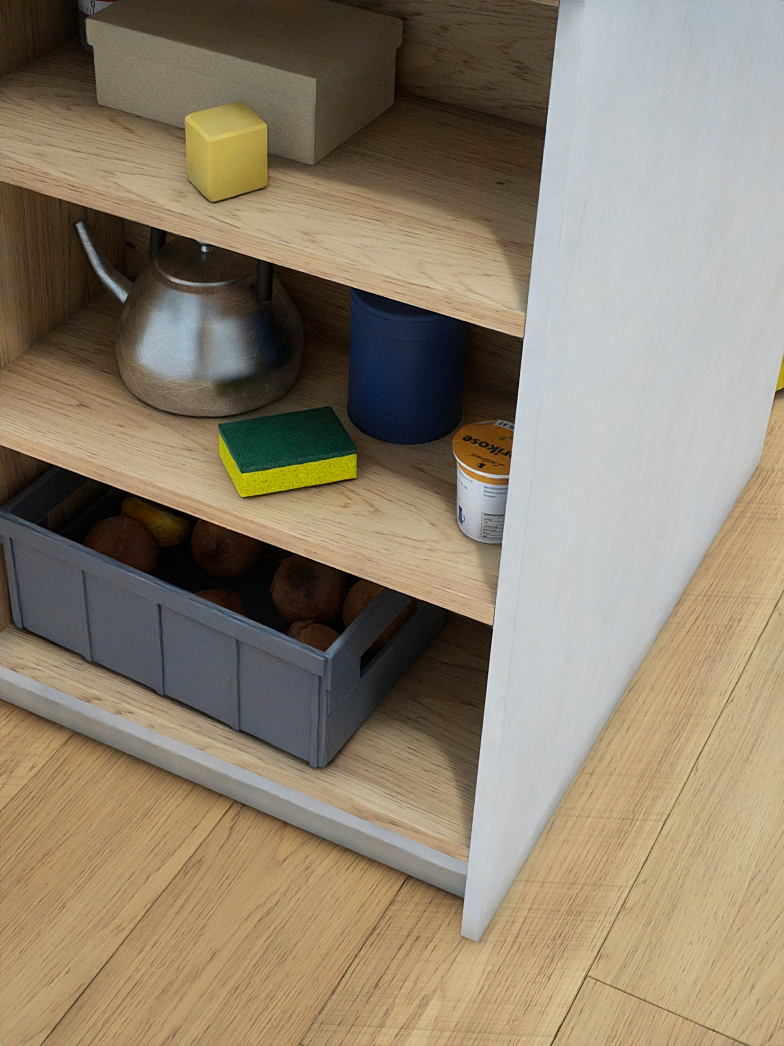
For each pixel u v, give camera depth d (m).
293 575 1.602
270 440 1.371
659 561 1.717
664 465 1.585
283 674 1.451
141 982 1.466
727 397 1.768
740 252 1.588
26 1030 1.424
